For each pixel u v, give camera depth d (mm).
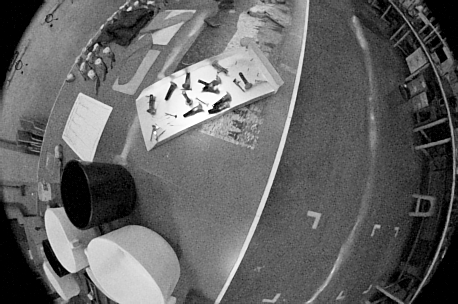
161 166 343
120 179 281
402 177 1079
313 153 1148
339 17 1547
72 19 750
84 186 258
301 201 1081
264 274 967
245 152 348
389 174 1094
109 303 228
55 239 173
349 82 1282
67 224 184
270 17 417
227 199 330
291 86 379
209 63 387
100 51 433
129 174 328
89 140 355
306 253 994
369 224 1009
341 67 1317
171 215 322
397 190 1054
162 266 201
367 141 1163
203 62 373
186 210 325
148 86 384
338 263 950
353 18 1588
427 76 856
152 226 316
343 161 1132
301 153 1149
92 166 217
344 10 1629
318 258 977
